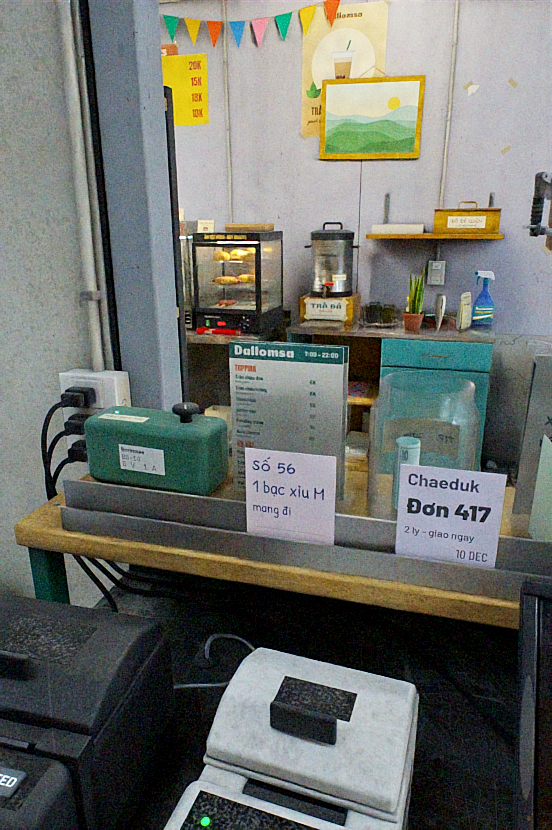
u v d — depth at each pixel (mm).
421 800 442
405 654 590
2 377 856
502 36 2743
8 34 699
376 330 2923
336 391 520
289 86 3065
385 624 629
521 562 417
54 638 414
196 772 466
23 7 685
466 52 2802
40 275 787
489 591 422
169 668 469
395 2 2821
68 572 937
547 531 458
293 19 2966
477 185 2960
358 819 327
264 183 3250
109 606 666
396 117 2955
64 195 742
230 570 475
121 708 398
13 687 381
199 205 3391
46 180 743
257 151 3209
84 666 388
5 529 948
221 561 475
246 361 536
